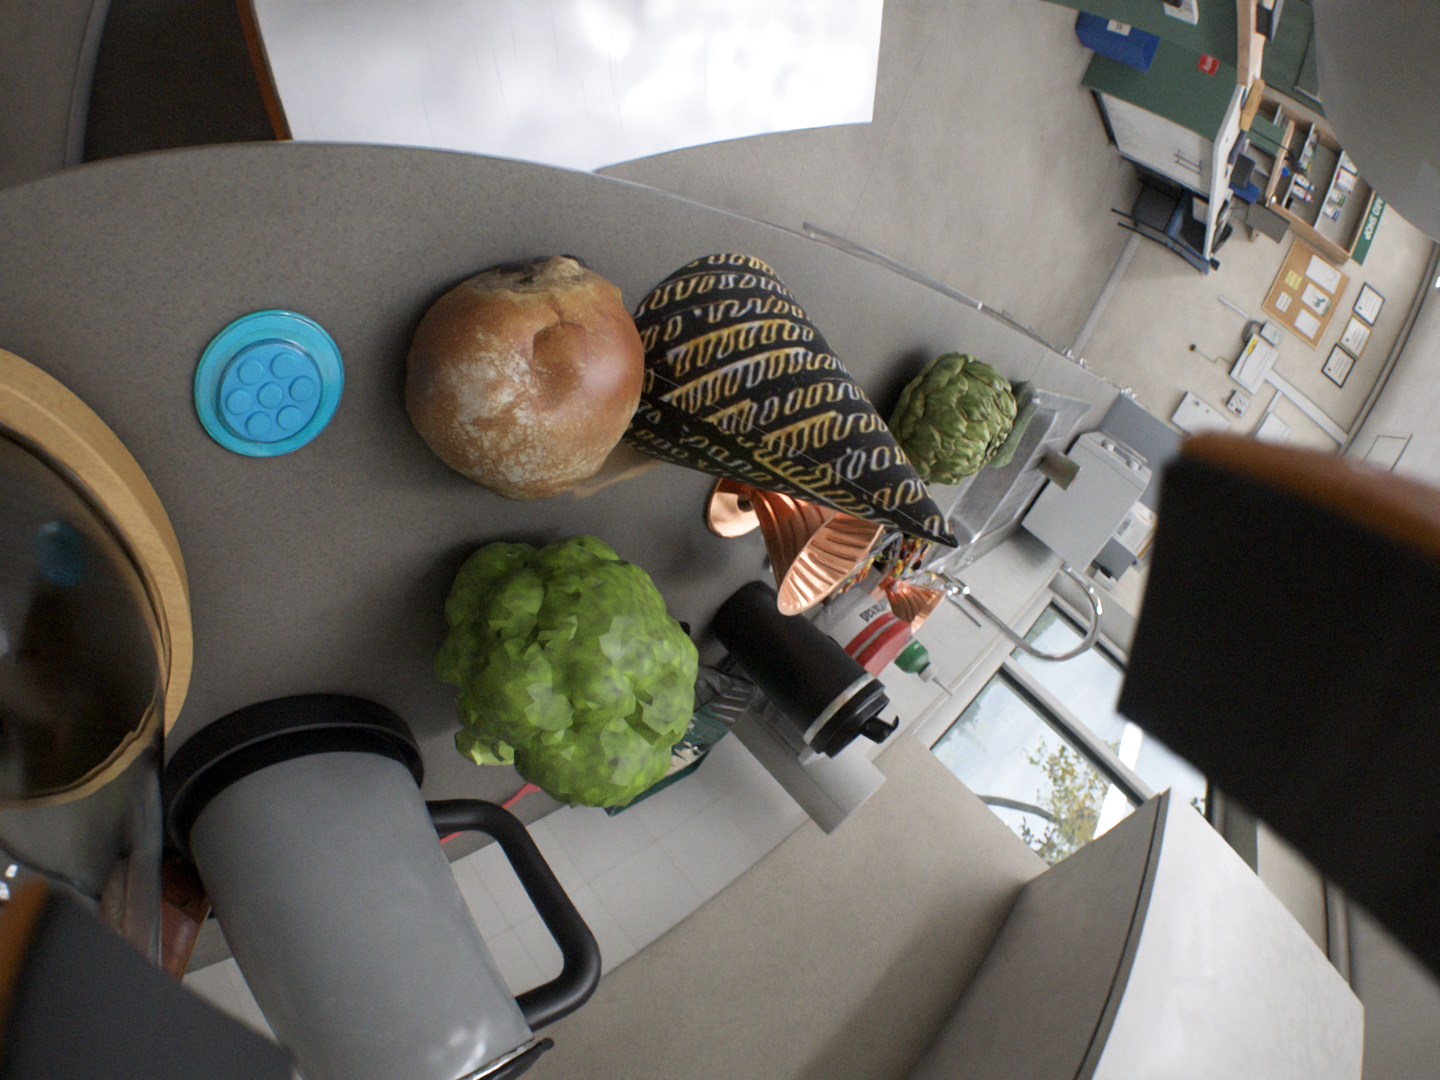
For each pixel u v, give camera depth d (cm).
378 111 15.8
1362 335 225.8
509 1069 17.9
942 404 42.3
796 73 26.7
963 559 126.8
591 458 20.9
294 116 13.4
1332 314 241.4
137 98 29.5
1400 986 36.9
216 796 19.5
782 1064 44.9
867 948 58.6
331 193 12.4
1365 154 5.9
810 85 27.9
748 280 24.8
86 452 9.4
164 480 13.7
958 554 122.4
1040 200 216.7
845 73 28.4
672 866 60.0
